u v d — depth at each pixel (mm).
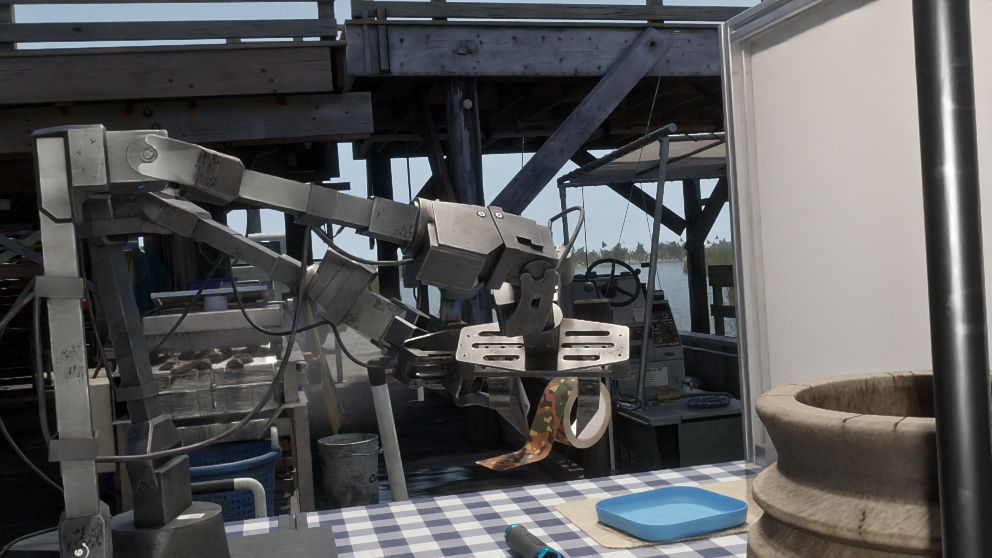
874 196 1404
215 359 3577
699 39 6786
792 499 530
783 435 537
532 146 11186
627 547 1298
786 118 1624
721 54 1748
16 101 5281
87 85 5361
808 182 1572
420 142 10200
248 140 6062
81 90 5354
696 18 6788
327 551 1213
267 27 5573
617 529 1381
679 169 6467
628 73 6617
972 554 335
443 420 7571
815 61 1528
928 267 341
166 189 746
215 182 676
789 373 1673
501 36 6467
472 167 6497
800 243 1609
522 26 6503
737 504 1400
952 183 332
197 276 7951
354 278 1076
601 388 955
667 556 1255
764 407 558
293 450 4599
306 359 4106
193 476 3009
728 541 1300
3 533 4980
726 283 11255
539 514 1497
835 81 1479
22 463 6920
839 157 1482
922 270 1312
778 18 1551
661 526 1297
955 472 336
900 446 476
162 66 5448
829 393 626
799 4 1487
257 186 705
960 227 332
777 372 1713
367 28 6258
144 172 649
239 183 695
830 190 1512
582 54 6595
